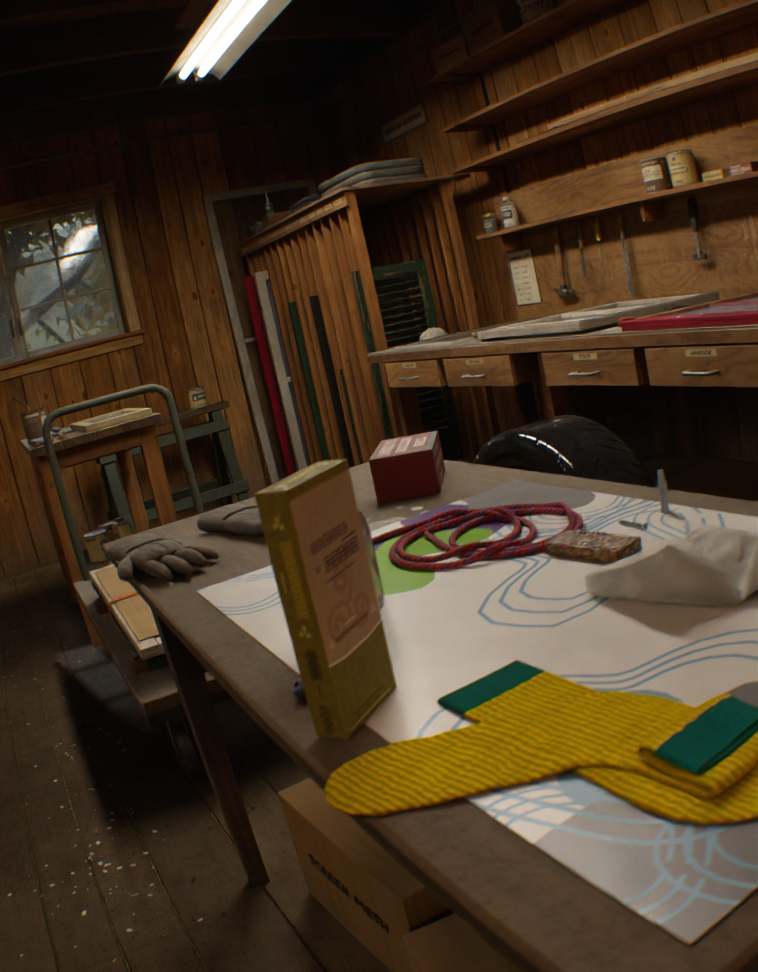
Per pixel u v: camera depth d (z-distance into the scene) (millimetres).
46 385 4683
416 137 4371
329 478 583
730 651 560
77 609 3708
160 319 4971
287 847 1631
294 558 549
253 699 677
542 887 373
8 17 2640
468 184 4098
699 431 3195
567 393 2715
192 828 1760
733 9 2111
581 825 414
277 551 555
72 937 1385
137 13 3440
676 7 2546
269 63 4395
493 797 464
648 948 308
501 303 4168
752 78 2286
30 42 3224
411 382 3347
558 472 1956
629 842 387
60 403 4733
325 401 4471
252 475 5343
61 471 4772
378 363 3830
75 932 1401
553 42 3199
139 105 4655
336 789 508
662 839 381
